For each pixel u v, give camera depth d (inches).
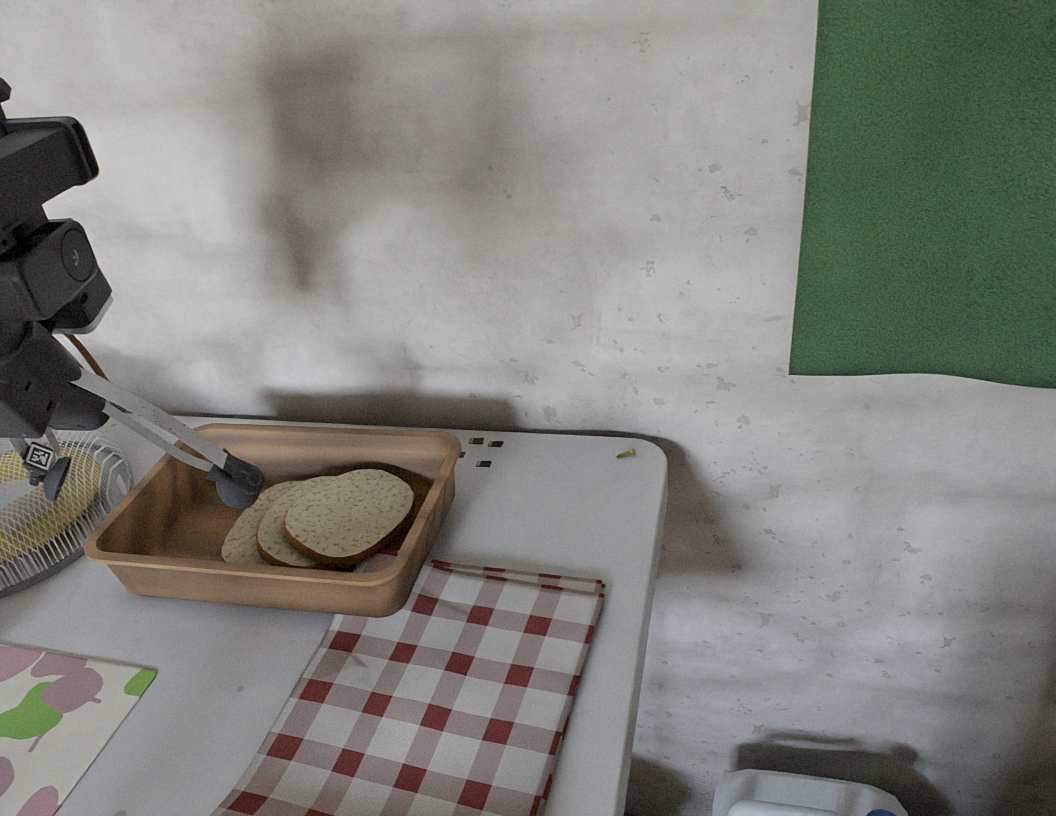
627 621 27.91
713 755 47.92
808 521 36.89
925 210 24.52
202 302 37.39
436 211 32.71
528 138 30.38
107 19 30.98
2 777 25.35
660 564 40.39
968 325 26.16
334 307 35.96
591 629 27.40
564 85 28.87
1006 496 34.78
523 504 33.13
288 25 29.79
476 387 36.91
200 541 33.05
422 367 37.23
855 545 37.36
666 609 41.99
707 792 49.50
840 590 38.72
